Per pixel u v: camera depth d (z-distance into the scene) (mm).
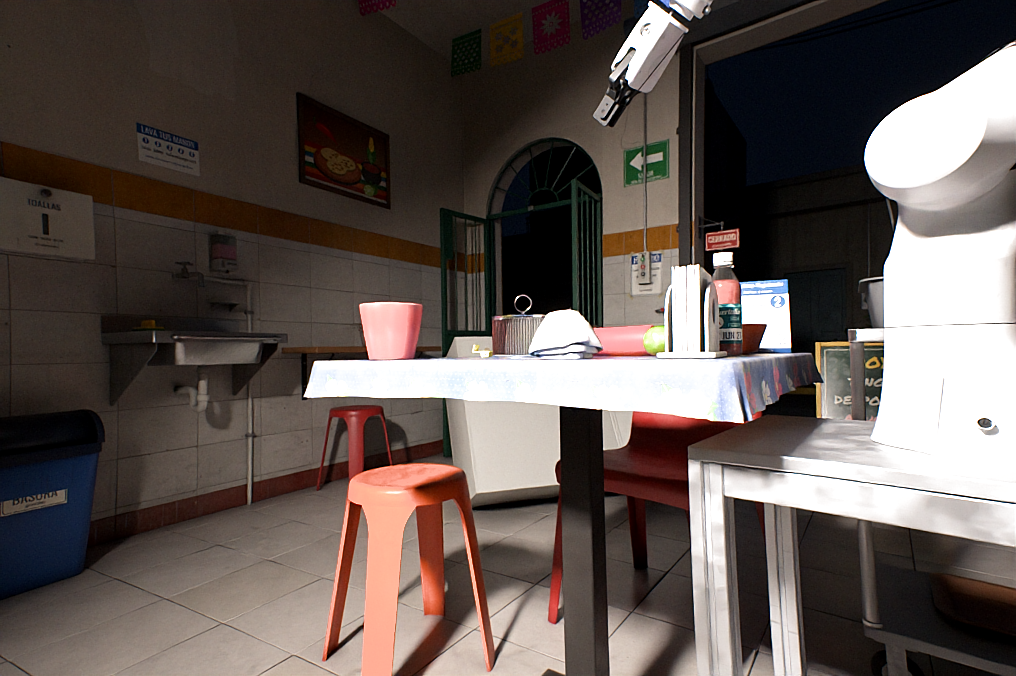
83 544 2032
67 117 2289
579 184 3298
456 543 2156
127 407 2402
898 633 1228
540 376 673
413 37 3907
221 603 1724
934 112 583
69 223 2155
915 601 1378
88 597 1838
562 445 1017
